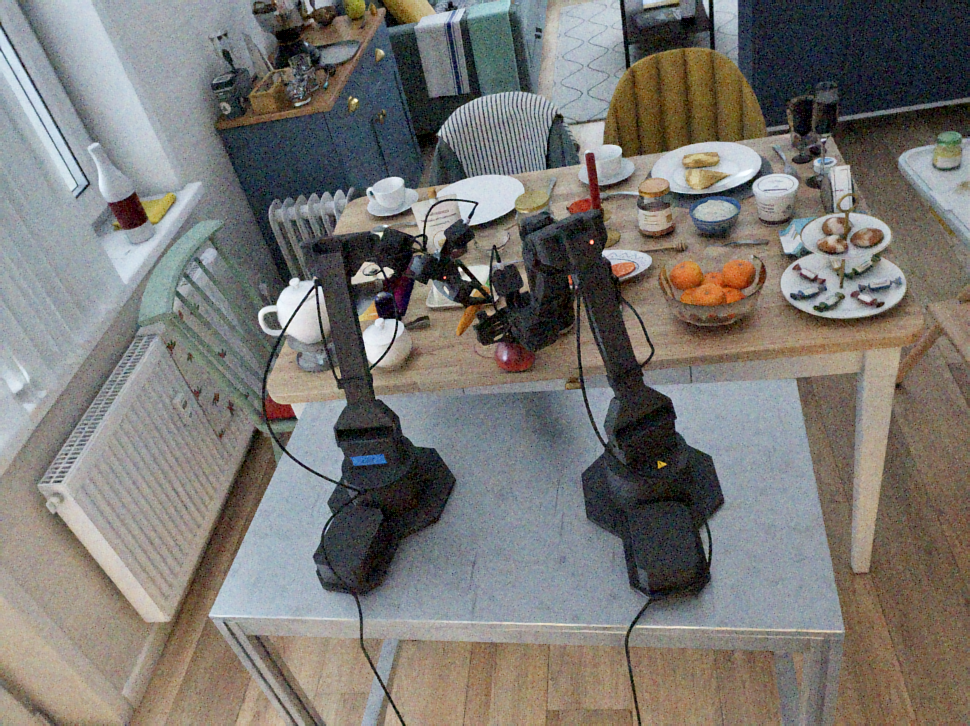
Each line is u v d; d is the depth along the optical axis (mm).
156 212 2416
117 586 2033
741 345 1537
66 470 1829
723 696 1802
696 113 2536
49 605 1850
